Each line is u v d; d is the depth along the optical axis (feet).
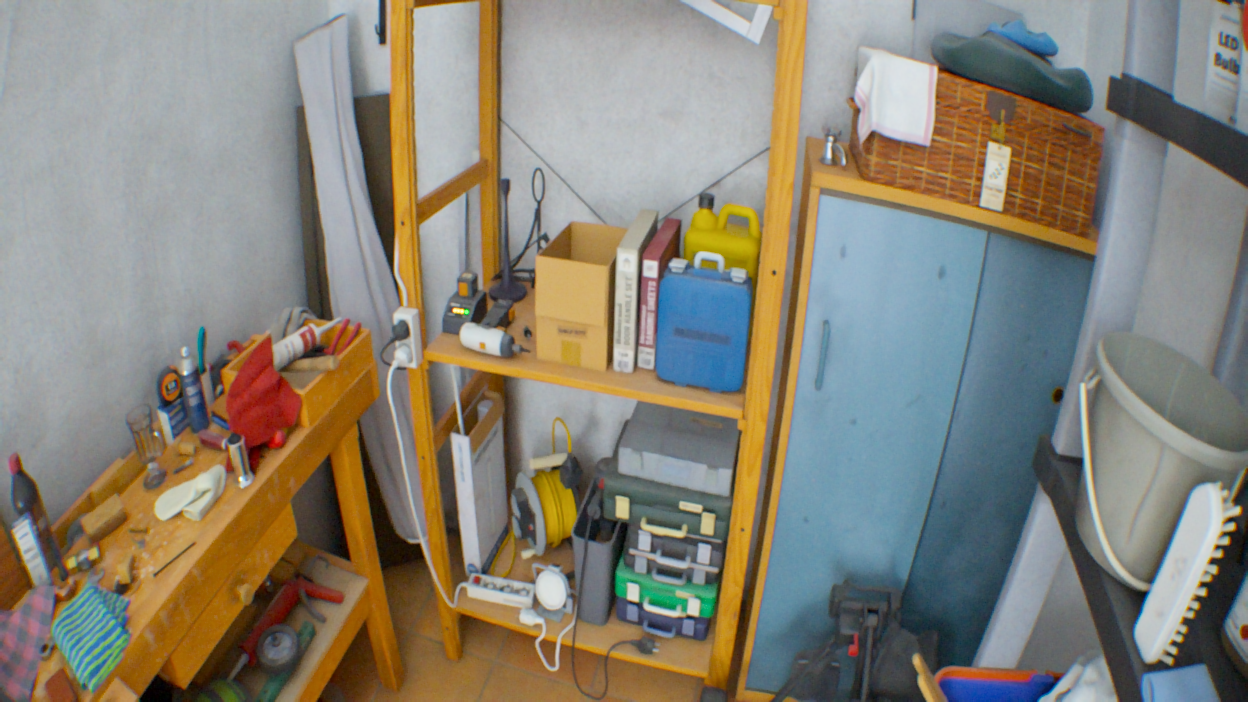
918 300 4.475
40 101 2.669
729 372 4.724
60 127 2.918
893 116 4.001
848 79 5.194
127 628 2.652
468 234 6.559
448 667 6.380
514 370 4.968
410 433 6.323
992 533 5.061
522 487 6.463
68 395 3.330
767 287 4.287
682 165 5.825
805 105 5.377
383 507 7.201
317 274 6.223
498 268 6.463
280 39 5.262
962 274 4.320
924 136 4.012
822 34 5.109
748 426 4.686
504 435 7.172
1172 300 3.143
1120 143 2.054
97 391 3.639
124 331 3.901
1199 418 1.997
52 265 3.055
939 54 4.091
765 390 4.556
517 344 4.996
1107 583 1.932
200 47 4.236
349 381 4.880
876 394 4.813
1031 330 4.373
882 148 4.165
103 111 3.317
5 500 2.680
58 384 3.220
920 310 4.498
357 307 5.905
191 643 3.140
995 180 3.990
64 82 2.858
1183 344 2.987
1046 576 2.809
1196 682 1.428
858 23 4.995
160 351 4.345
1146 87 1.894
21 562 2.740
